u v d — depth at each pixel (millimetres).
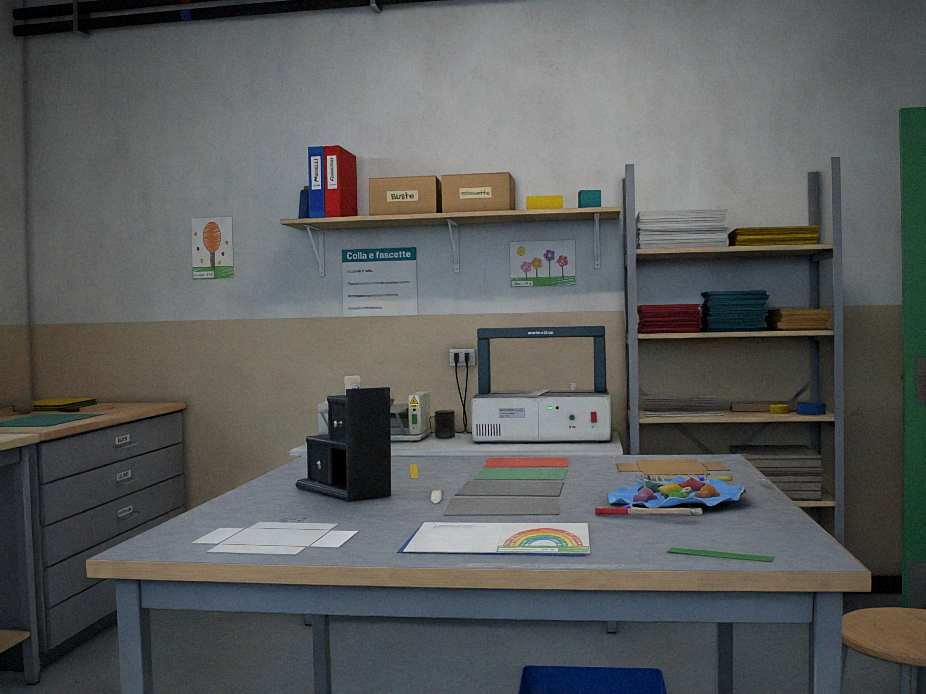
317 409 4375
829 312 4036
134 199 4470
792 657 3315
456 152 4243
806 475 3719
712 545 1458
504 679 3197
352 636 3675
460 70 4228
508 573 1351
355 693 3099
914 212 3515
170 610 4043
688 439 4140
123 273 4491
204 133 4409
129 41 4449
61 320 4546
